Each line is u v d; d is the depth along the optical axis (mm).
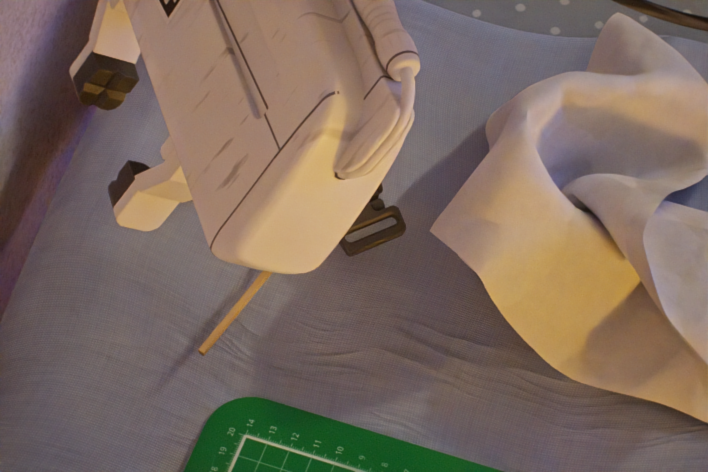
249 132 613
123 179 681
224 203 616
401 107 584
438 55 970
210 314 878
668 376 849
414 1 991
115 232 899
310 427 842
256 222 604
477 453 838
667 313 824
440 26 981
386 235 887
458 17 985
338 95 589
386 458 834
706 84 912
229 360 865
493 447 840
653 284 824
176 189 667
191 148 635
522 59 969
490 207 832
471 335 874
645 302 882
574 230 843
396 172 928
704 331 828
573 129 888
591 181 870
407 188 922
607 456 838
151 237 900
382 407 852
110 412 849
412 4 990
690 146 916
